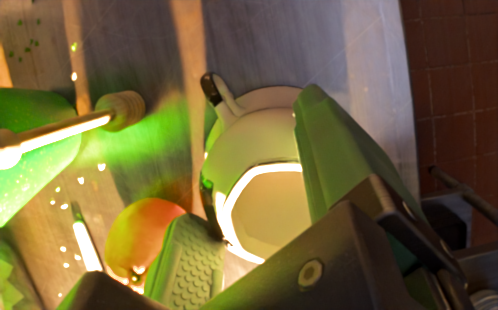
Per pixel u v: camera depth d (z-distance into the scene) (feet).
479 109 3.239
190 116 0.620
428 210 2.760
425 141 3.378
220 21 0.570
